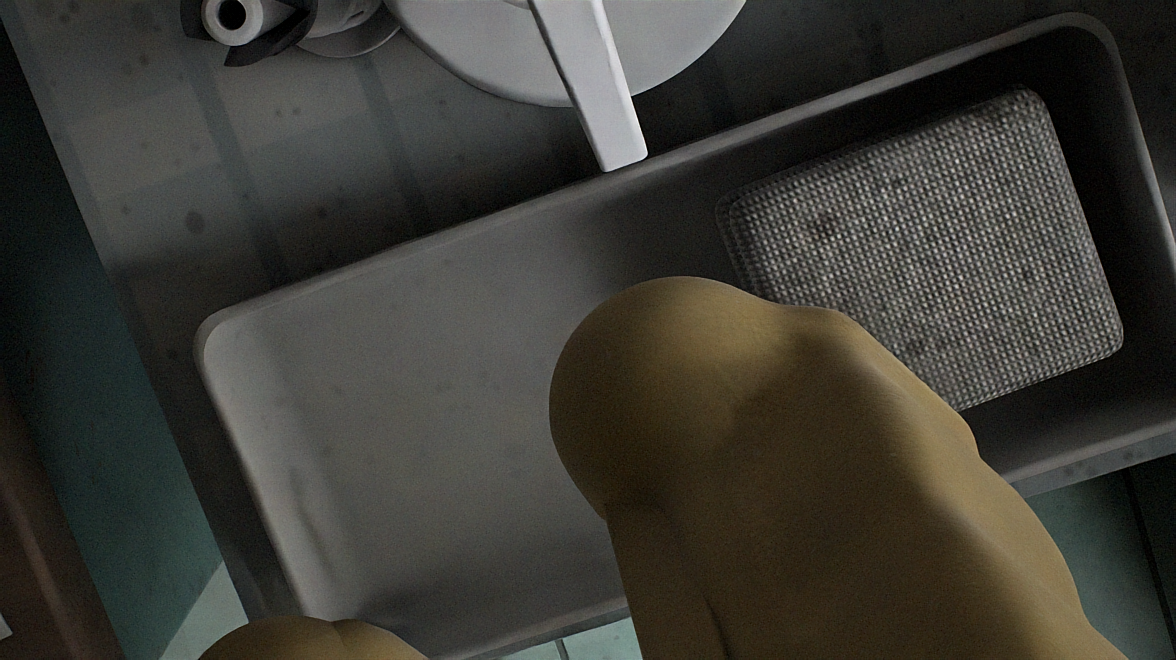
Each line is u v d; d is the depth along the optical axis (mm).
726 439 121
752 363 123
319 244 429
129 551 519
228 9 328
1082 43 394
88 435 517
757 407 122
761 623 106
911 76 385
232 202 427
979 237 395
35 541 452
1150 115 412
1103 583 1241
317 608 424
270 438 428
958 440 119
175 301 433
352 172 424
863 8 410
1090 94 402
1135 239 408
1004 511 112
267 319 428
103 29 419
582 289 424
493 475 436
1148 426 402
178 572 550
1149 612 1245
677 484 120
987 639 92
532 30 295
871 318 400
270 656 140
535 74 296
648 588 116
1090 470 433
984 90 409
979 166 391
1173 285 394
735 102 416
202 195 427
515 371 430
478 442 434
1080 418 416
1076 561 1238
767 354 124
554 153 421
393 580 444
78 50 420
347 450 436
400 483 438
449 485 437
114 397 544
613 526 125
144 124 424
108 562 503
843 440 112
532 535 439
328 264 430
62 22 419
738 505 116
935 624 94
